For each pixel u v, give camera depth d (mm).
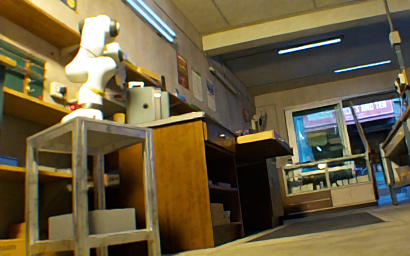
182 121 2062
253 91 7774
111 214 1423
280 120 7875
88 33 1667
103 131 1415
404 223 1560
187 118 2038
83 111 1524
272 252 1246
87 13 2519
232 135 2551
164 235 1920
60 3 2230
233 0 4405
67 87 2194
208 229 1895
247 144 2722
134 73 2716
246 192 3510
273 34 4976
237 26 5033
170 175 1996
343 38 5800
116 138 1676
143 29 3376
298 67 6849
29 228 1378
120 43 2923
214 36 5101
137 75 2760
